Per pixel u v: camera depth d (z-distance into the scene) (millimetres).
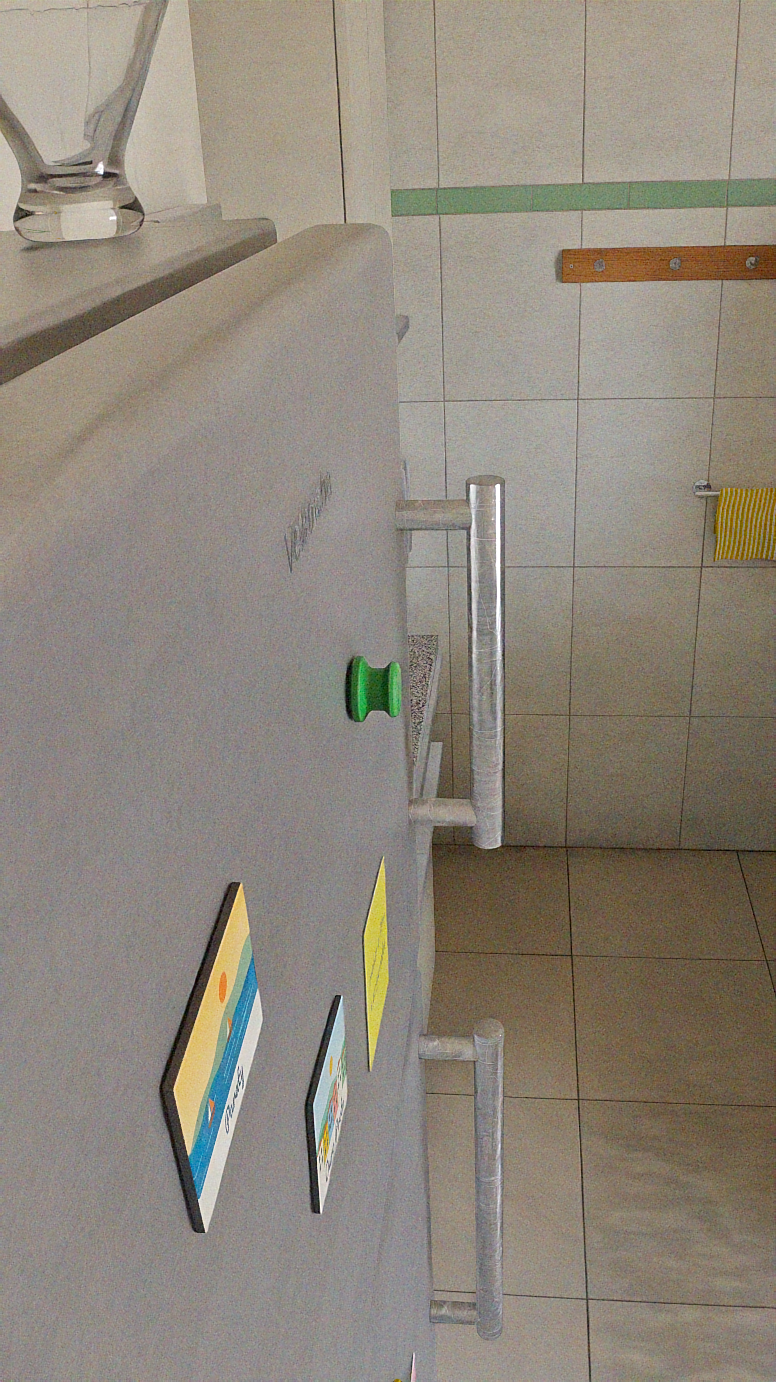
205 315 329
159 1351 230
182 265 457
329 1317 442
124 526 209
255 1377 316
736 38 2250
